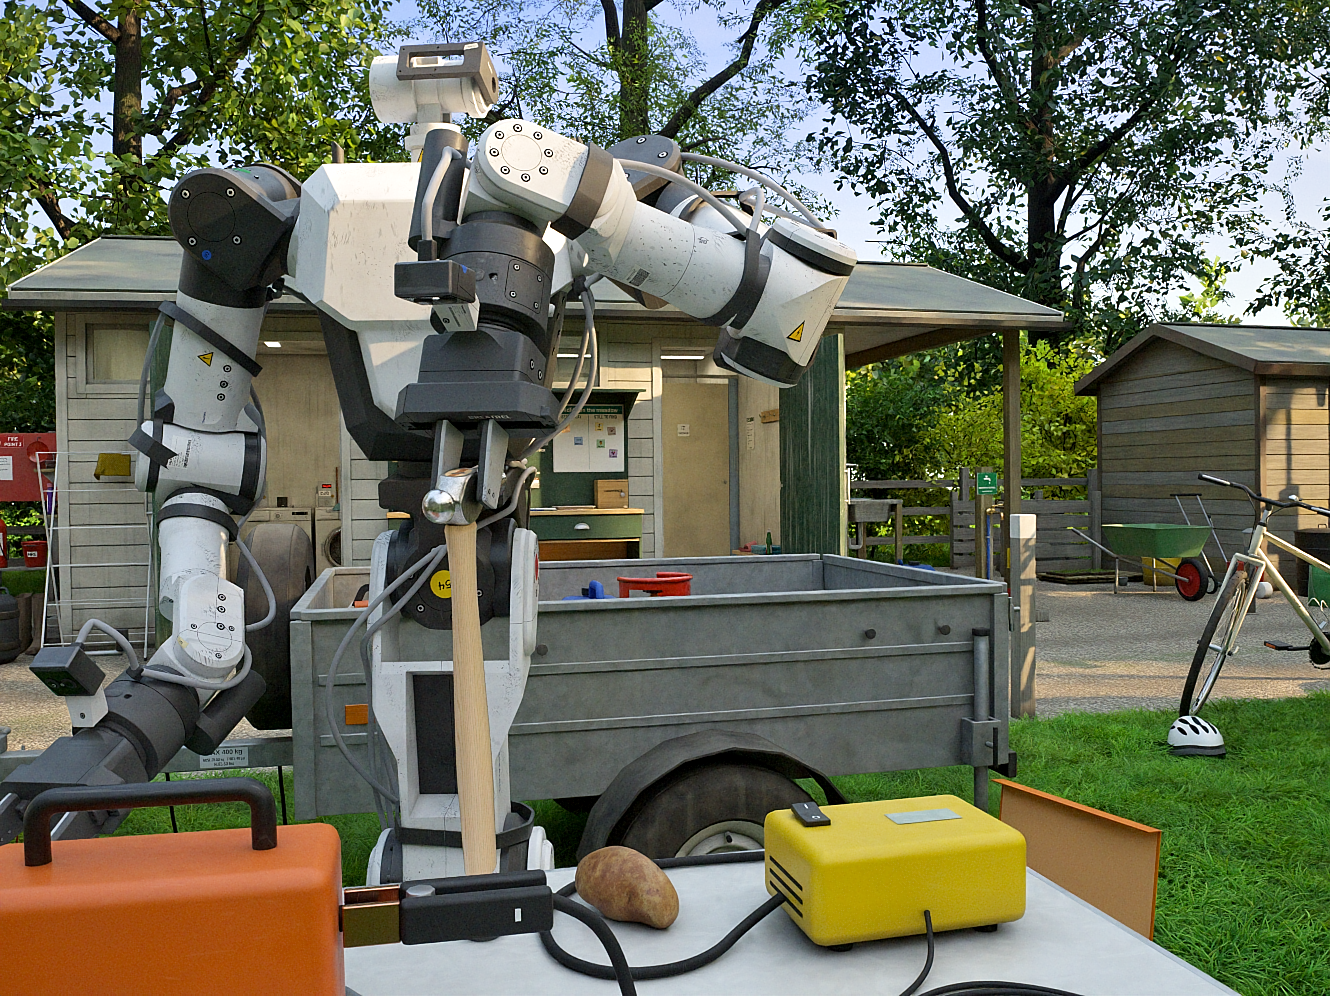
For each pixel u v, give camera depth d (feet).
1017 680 15.823
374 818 11.285
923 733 8.076
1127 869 6.494
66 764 3.001
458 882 2.144
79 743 3.084
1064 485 45.795
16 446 33.813
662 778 7.389
